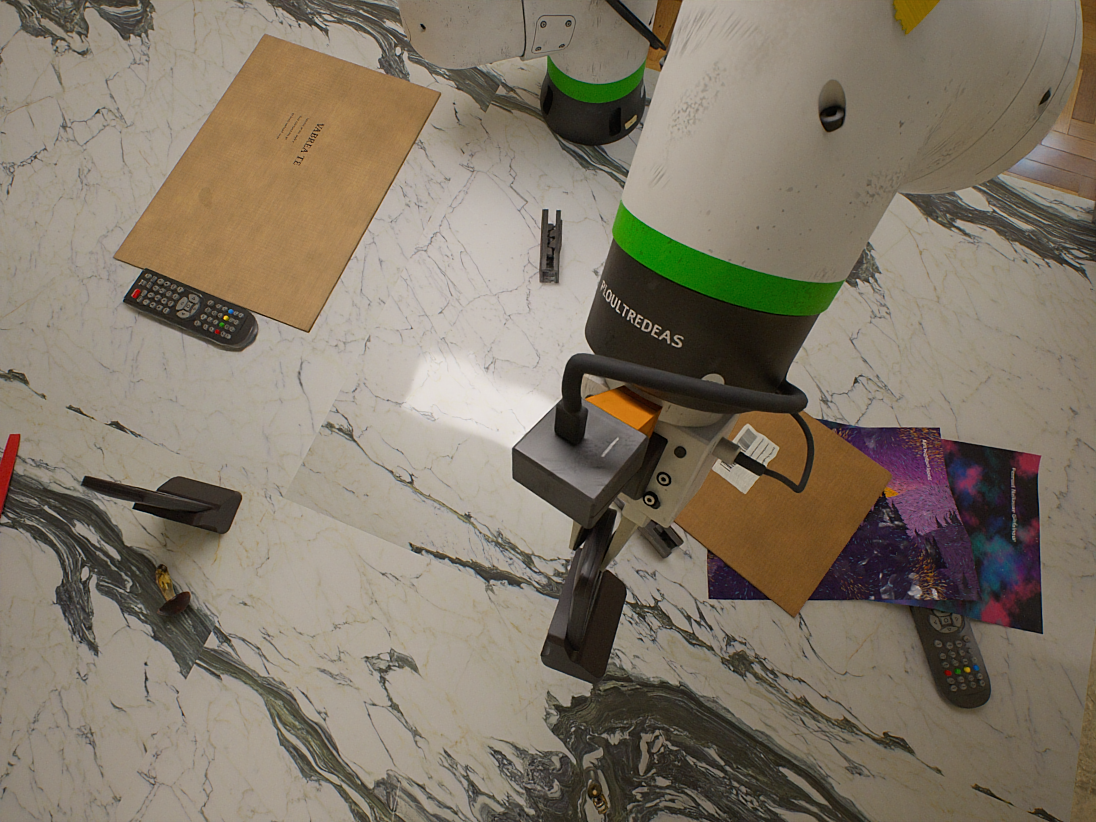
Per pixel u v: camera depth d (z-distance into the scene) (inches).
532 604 26.65
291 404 29.35
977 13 7.17
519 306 30.77
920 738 25.08
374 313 30.71
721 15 7.60
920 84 7.35
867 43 6.99
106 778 24.86
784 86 7.39
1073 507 27.73
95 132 33.92
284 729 25.31
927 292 30.84
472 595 26.77
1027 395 29.25
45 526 27.76
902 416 29.00
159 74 35.04
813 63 7.18
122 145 33.67
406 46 35.56
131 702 25.65
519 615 26.52
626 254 9.82
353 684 25.78
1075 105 76.49
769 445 28.42
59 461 28.62
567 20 26.15
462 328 30.44
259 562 27.24
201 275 31.18
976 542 27.16
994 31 7.62
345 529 27.63
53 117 34.21
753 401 8.38
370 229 32.10
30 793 24.73
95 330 30.51
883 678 25.73
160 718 25.46
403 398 29.40
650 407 10.76
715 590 26.74
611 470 9.10
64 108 34.38
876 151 7.76
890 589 26.19
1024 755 24.90
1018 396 29.24
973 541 27.15
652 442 11.39
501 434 28.86
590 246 31.73
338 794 24.62
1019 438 28.66
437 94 34.37
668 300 9.36
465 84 34.76
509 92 34.58
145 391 29.58
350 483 28.23
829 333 30.24
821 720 25.28
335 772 24.84
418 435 28.87
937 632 25.57
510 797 24.55
